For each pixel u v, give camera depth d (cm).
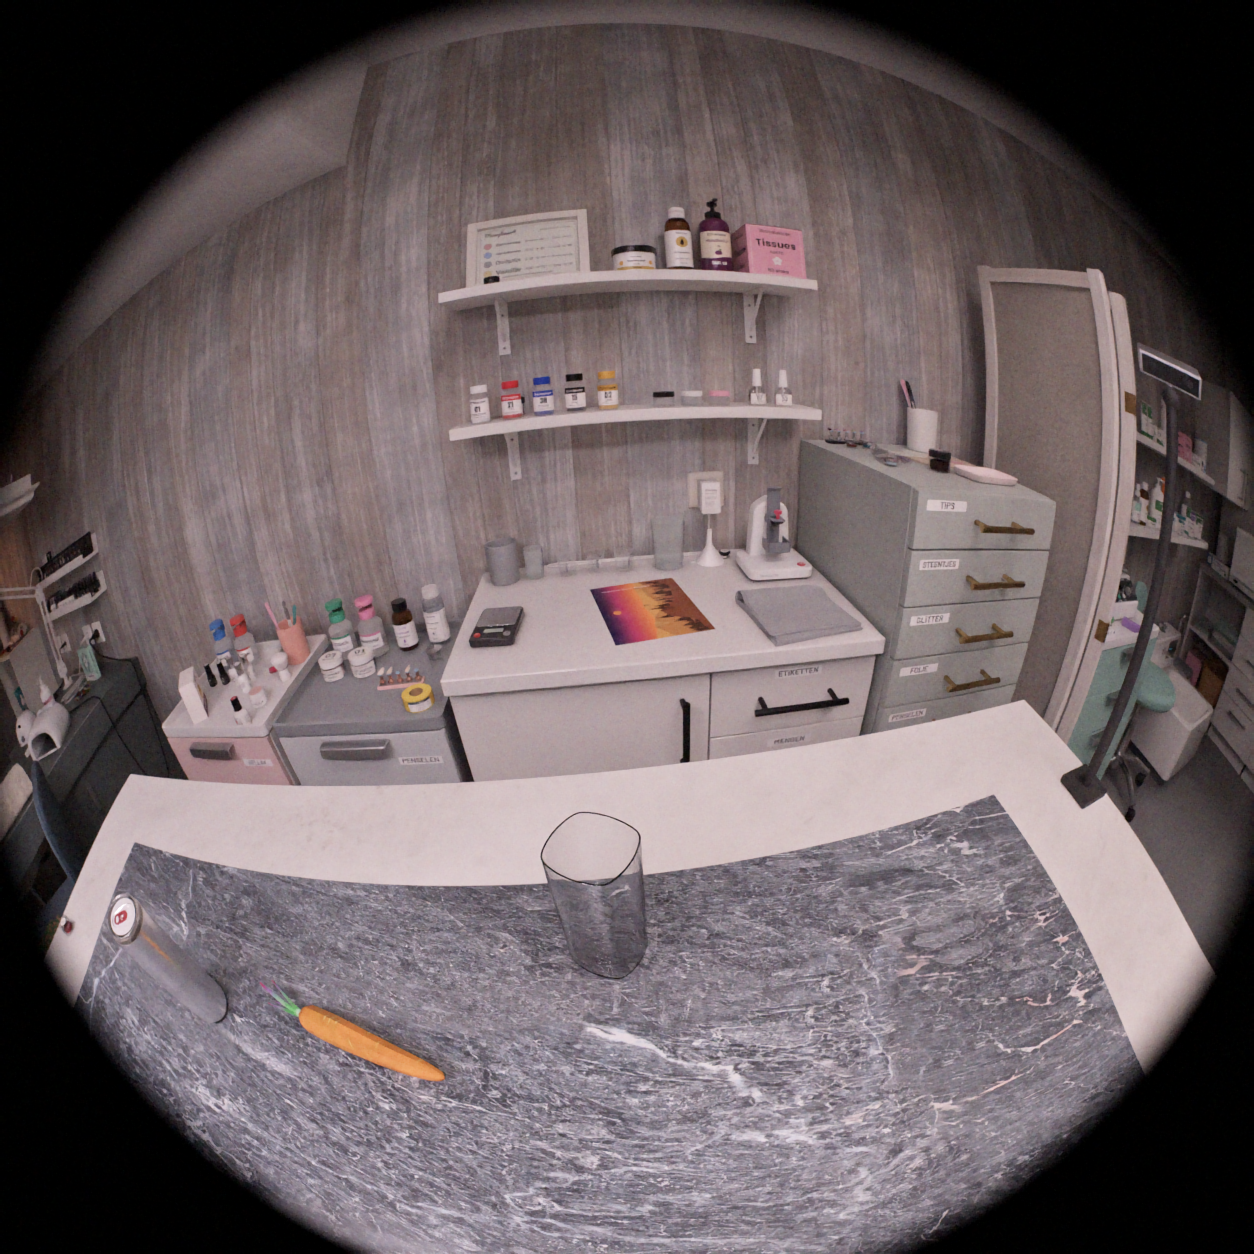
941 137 62.7
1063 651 87.2
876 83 53.7
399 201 73.9
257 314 80.1
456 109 60.3
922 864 42.9
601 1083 27.9
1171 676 149.3
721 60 55.3
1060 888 35.2
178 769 136.2
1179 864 89.8
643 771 59.1
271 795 54.6
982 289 82.5
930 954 34.0
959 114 54.0
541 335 96.4
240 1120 15.1
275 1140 15.1
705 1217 15.7
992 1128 15.3
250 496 102.7
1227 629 126.0
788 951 37.4
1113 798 136.6
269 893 41.0
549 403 93.8
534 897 44.1
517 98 61.3
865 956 35.5
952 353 101.6
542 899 43.9
